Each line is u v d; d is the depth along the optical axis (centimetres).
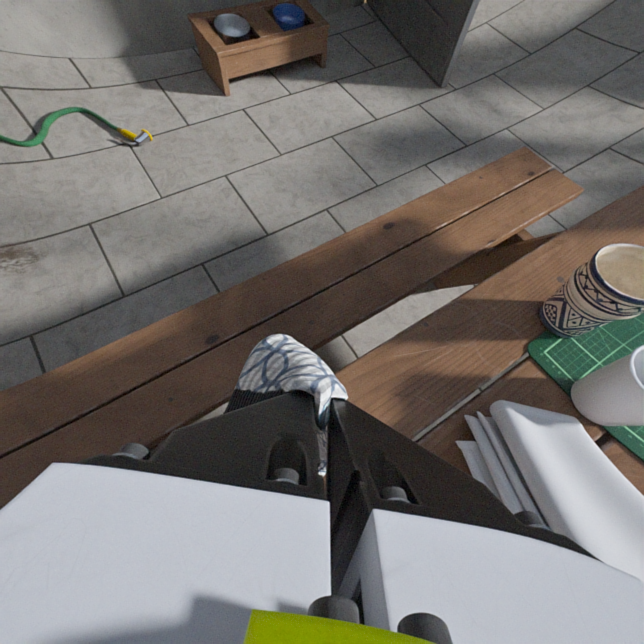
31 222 141.4
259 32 183.4
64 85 179.5
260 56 184.8
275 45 185.1
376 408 41.9
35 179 151.5
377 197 163.8
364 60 217.3
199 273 136.7
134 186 155.0
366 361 44.6
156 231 144.6
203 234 145.8
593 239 57.6
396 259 92.1
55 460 64.5
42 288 128.5
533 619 5.0
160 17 193.1
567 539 6.6
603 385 39.4
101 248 138.7
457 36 189.0
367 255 92.0
